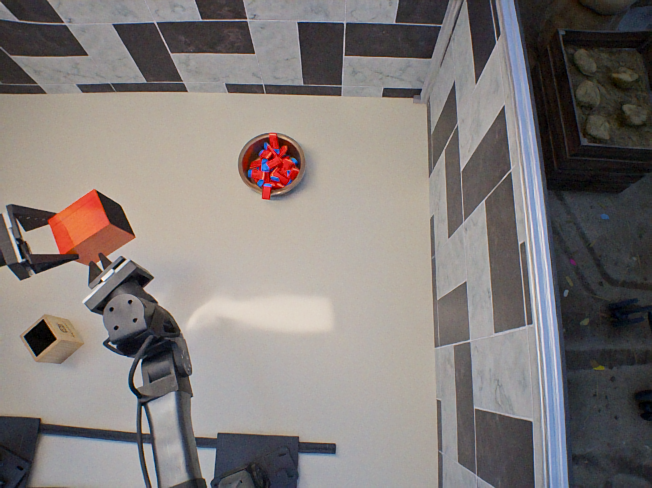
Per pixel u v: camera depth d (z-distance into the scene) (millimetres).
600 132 1633
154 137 1190
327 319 1042
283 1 910
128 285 679
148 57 1090
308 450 941
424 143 1178
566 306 1820
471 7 799
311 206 1128
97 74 1155
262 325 1039
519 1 2306
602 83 1755
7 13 959
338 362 1013
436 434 966
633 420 1682
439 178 1027
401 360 1013
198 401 991
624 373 1736
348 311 1047
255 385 1000
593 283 1848
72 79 1174
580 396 1714
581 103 1700
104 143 1187
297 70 1125
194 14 949
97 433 953
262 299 1057
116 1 909
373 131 1190
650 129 1693
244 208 1127
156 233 1109
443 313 948
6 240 662
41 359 929
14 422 953
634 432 1670
